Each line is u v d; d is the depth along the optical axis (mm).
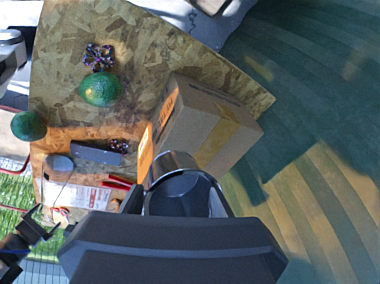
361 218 308
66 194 620
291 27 612
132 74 352
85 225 72
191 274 58
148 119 448
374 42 338
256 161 640
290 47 616
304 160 482
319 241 368
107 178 594
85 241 63
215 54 355
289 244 443
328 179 410
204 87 376
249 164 664
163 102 367
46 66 288
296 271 393
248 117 378
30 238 383
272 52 689
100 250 62
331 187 397
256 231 78
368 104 351
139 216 84
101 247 63
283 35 650
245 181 646
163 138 321
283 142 556
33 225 412
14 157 1109
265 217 535
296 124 538
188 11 878
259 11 808
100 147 458
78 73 320
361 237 292
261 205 563
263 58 718
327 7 478
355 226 314
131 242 67
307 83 521
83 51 292
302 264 389
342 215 349
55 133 410
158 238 71
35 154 443
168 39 315
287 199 493
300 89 538
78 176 556
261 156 623
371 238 271
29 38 632
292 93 563
